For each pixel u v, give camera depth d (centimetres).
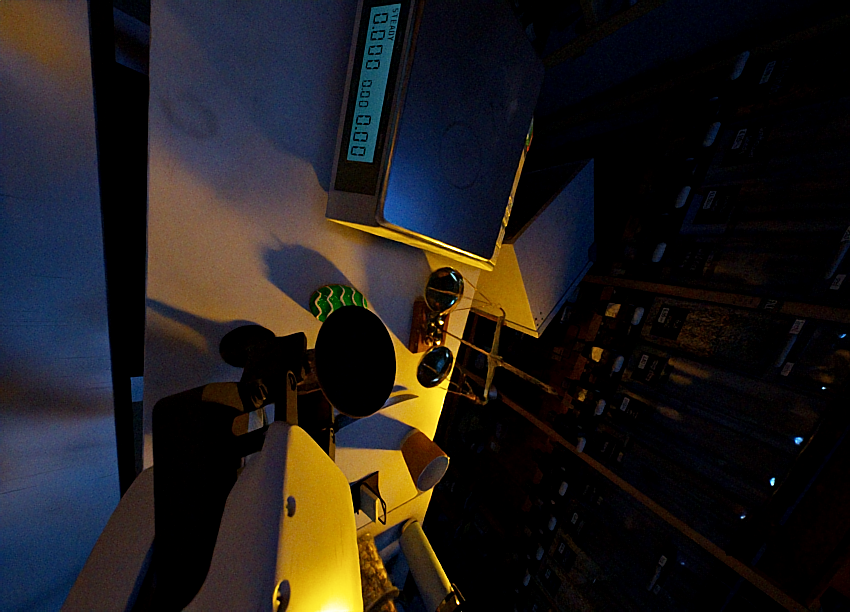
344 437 47.8
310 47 27.7
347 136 28.0
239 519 5.8
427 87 24.6
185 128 23.8
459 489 169.9
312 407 15.9
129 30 55.6
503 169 34.8
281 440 7.7
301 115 29.0
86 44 22.8
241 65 24.8
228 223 27.9
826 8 76.9
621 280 101.6
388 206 25.8
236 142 26.3
